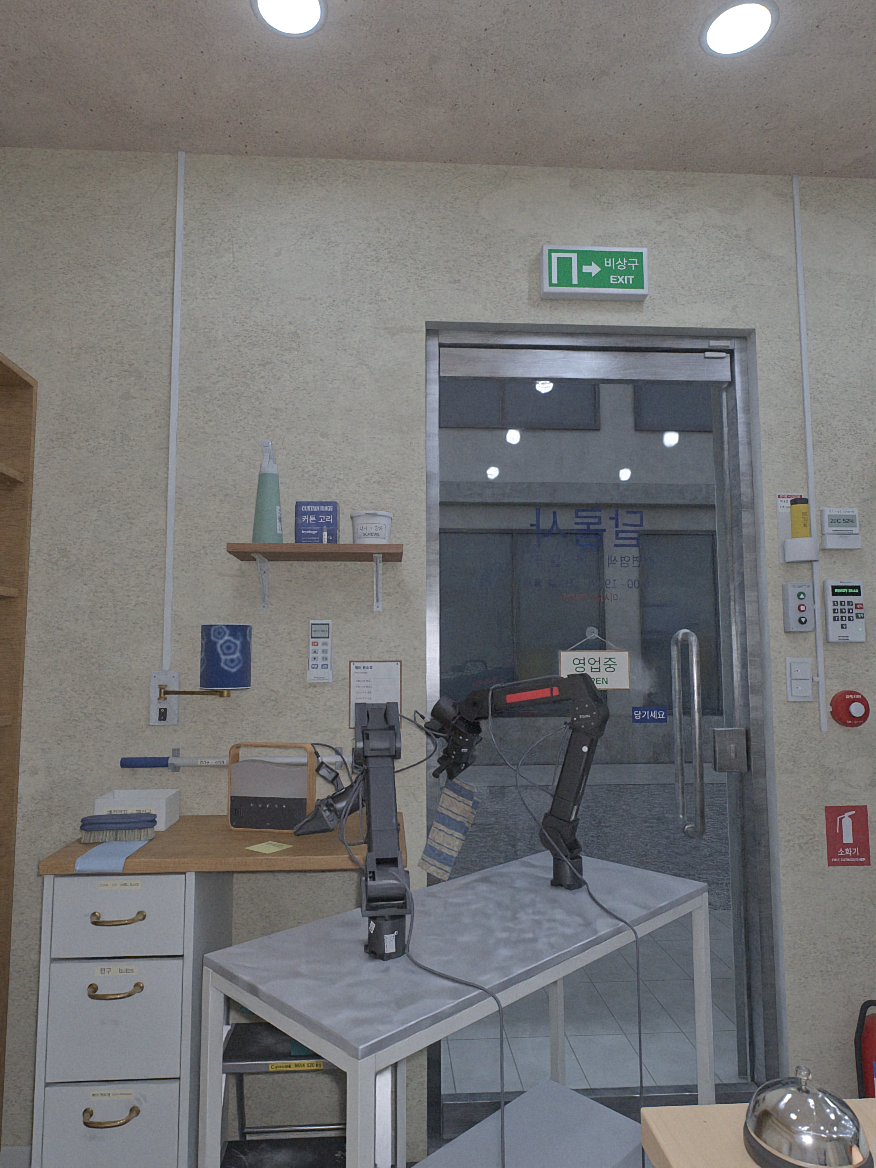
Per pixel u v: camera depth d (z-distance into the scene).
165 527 1.974
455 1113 1.944
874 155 2.090
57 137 2.009
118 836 1.628
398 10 1.617
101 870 1.476
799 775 2.012
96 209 2.044
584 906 1.421
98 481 1.975
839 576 2.071
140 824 1.635
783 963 1.967
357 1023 0.970
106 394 1.998
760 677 2.082
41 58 1.744
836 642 2.033
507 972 1.125
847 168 2.146
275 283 2.054
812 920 1.978
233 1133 1.844
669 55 1.740
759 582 2.099
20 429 1.942
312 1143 1.597
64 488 1.968
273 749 1.936
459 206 2.107
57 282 2.018
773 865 2.019
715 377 2.178
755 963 2.037
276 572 1.980
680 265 2.130
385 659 1.975
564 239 2.117
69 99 1.872
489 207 2.112
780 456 2.094
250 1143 1.598
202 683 1.825
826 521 2.059
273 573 1.979
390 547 1.823
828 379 2.124
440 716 1.700
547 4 1.603
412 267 2.082
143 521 1.972
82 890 1.499
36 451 1.972
